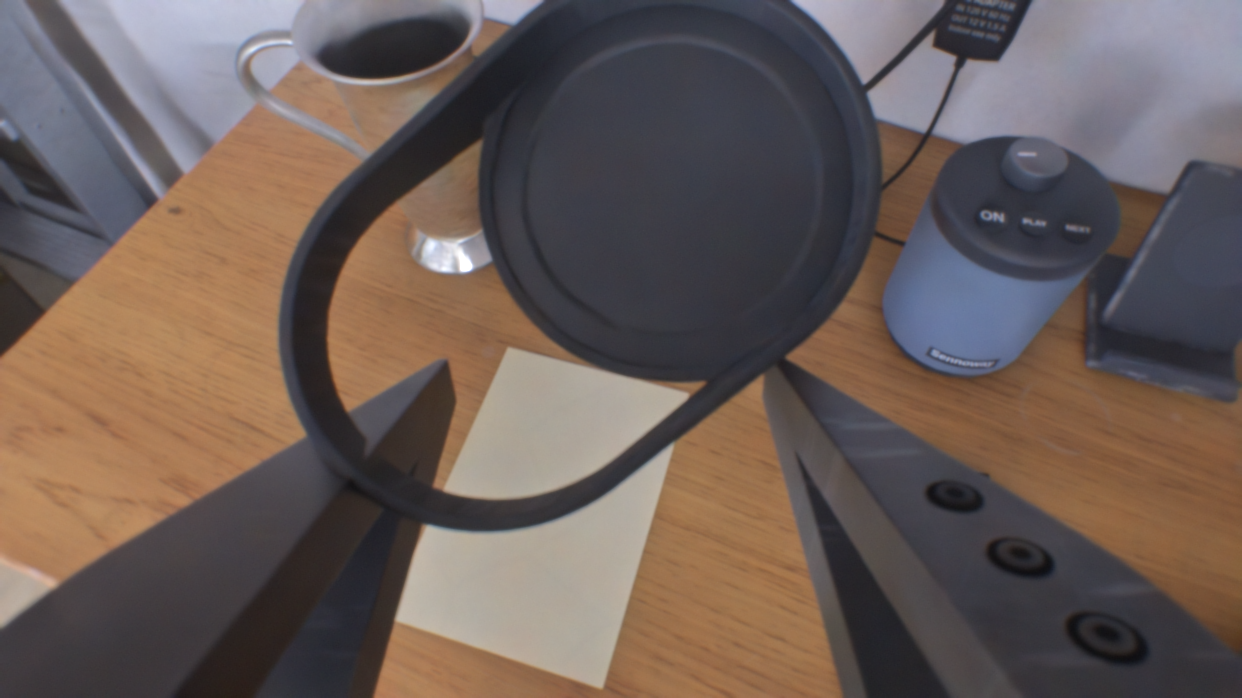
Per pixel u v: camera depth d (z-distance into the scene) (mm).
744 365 95
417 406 111
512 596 386
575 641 374
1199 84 460
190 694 62
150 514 413
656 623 378
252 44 373
